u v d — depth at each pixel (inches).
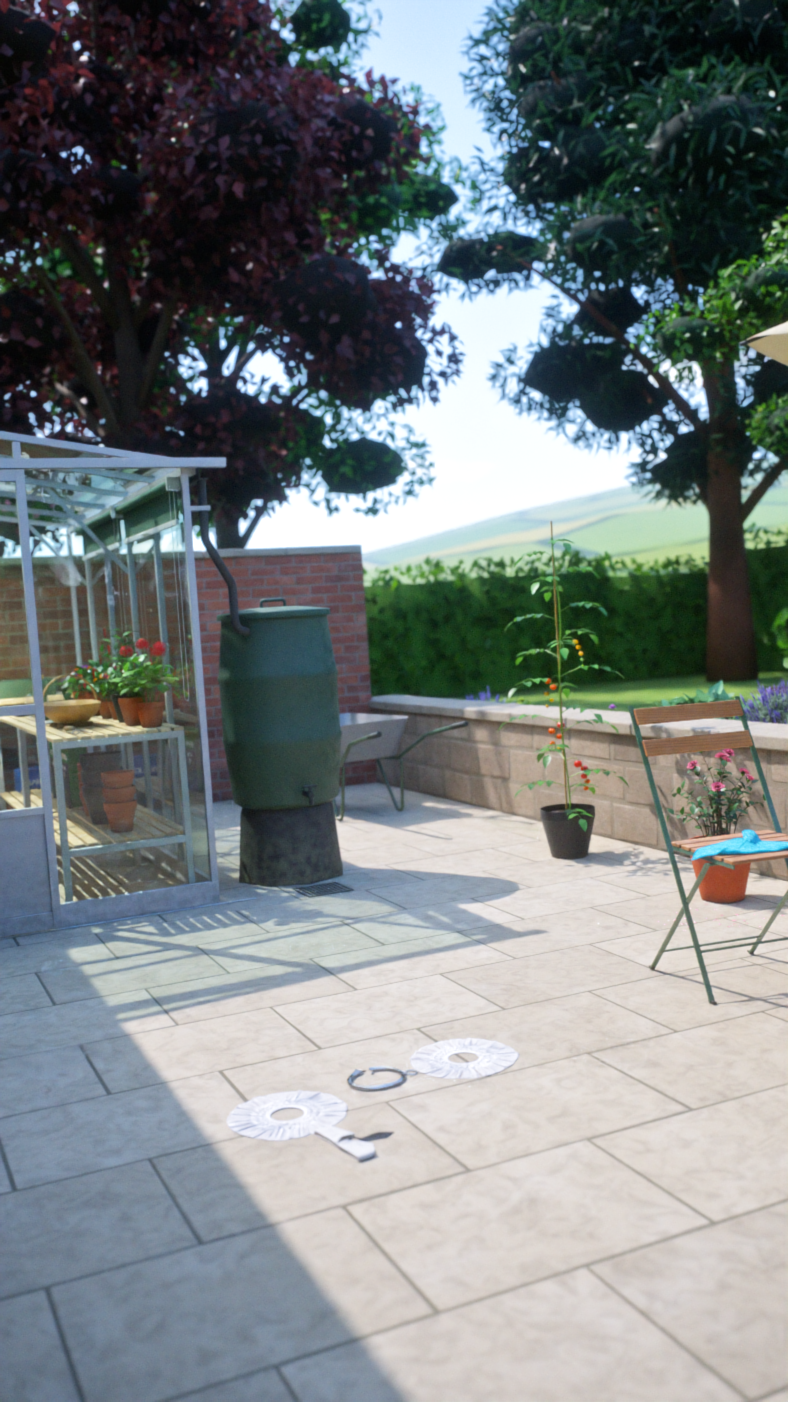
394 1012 150.28
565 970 163.14
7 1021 156.56
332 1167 108.63
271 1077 131.39
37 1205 104.99
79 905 206.25
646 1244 92.43
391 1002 154.24
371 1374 78.55
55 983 172.35
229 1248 95.59
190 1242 96.93
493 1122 116.10
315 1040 142.04
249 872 230.36
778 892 198.27
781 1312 82.48
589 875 219.50
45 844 202.33
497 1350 80.24
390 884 222.57
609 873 220.07
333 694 230.62
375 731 297.80
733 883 192.36
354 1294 88.04
